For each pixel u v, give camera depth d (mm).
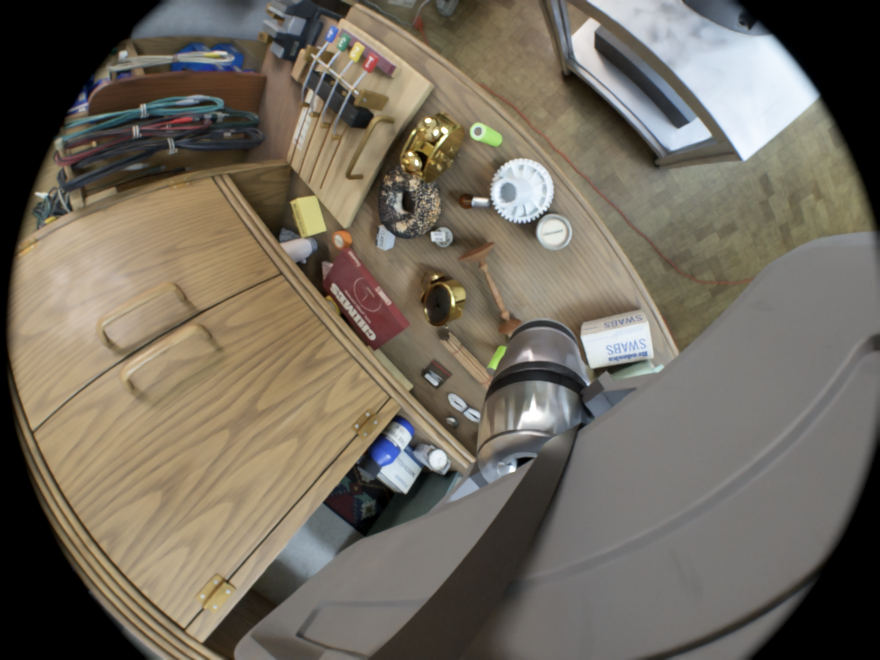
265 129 446
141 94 177
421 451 380
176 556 127
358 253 497
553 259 331
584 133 657
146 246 210
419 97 267
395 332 472
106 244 169
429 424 386
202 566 138
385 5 595
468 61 660
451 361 538
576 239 302
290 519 217
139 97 178
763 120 156
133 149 187
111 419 136
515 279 375
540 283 359
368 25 234
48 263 102
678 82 207
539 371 105
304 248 507
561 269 333
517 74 631
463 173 322
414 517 369
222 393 228
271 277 323
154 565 107
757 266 557
